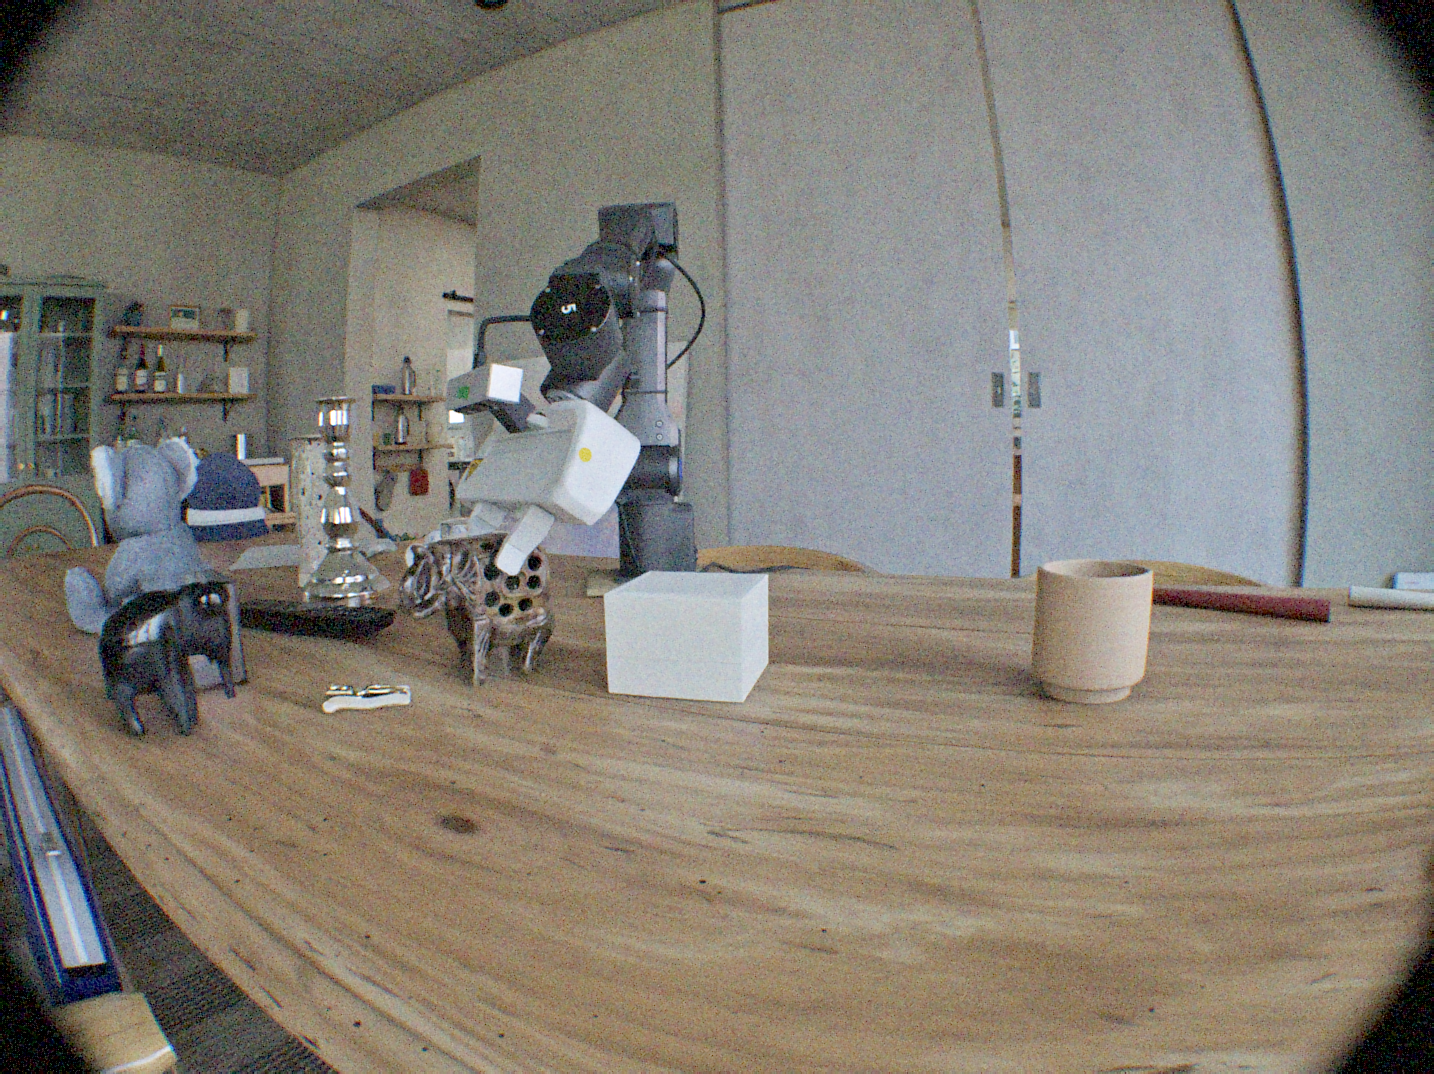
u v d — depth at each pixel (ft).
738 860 0.904
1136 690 1.430
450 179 11.655
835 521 8.966
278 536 4.701
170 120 9.366
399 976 0.618
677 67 9.046
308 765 1.125
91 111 7.887
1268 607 1.900
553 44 9.898
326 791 1.035
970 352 8.053
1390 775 0.791
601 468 1.571
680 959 0.691
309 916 0.694
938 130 7.875
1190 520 7.076
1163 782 0.987
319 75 9.489
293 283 13.279
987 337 7.946
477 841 0.933
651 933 0.740
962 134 7.754
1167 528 7.208
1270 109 5.760
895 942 0.702
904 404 8.460
